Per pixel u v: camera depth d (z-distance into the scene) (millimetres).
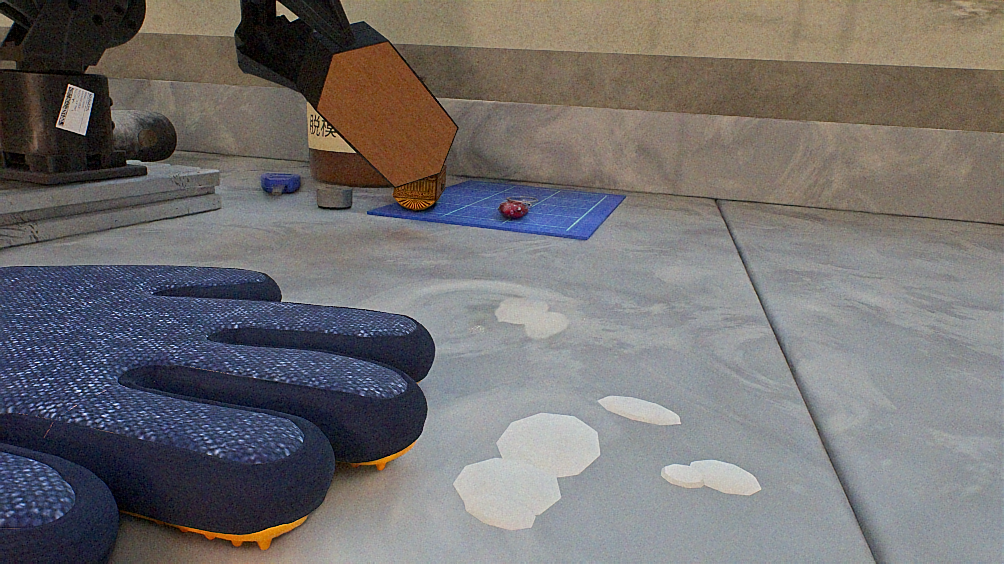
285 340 199
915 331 311
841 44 673
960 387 248
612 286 356
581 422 202
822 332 301
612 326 292
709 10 695
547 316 299
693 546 149
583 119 736
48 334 184
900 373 258
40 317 197
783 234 538
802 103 695
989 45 642
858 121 686
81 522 114
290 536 144
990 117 656
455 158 784
